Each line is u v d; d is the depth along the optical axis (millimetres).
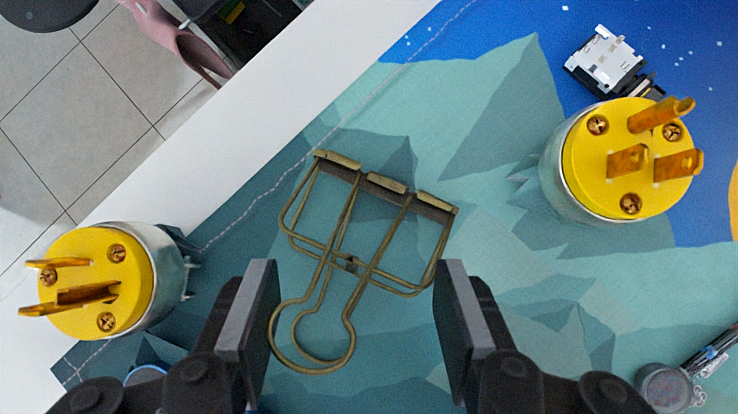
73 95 1013
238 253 150
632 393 75
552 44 147
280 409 146
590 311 141
